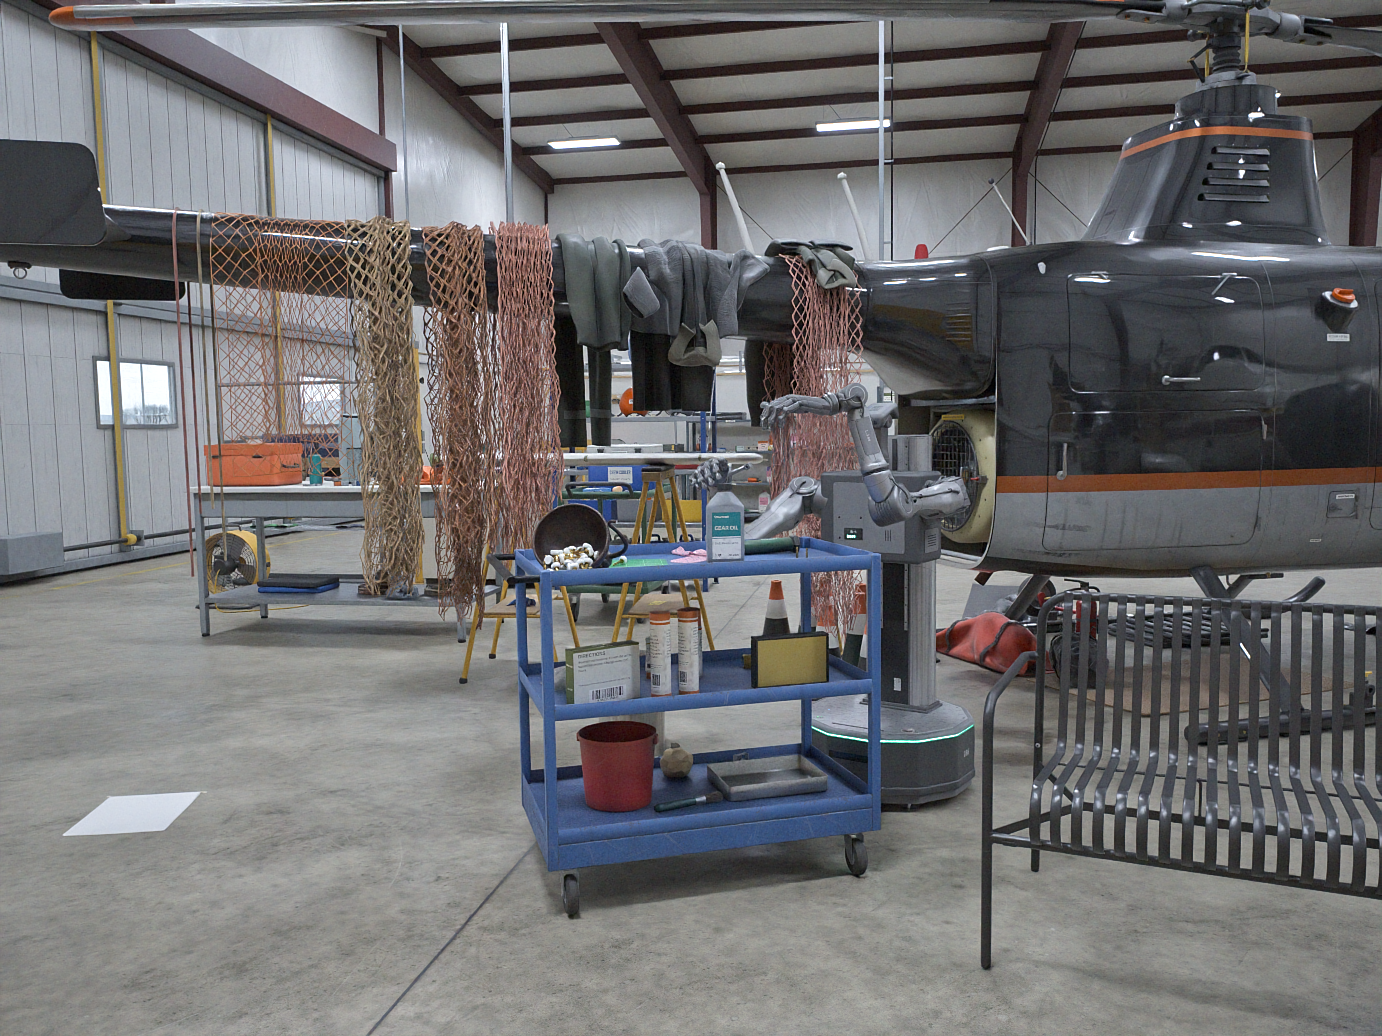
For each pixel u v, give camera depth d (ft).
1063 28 50.155
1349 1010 7.574
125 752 14.171
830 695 9.675
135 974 8.338
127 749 14.305
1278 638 8.603
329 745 14.348
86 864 10.491
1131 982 7.995
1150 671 17.736
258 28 42.498
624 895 9.613
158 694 17.305
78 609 25.889
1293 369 15.374
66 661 19.943
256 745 14.399
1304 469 15.566
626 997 7.893
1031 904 9.311
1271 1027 7.378
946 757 11.576
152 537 35.644
